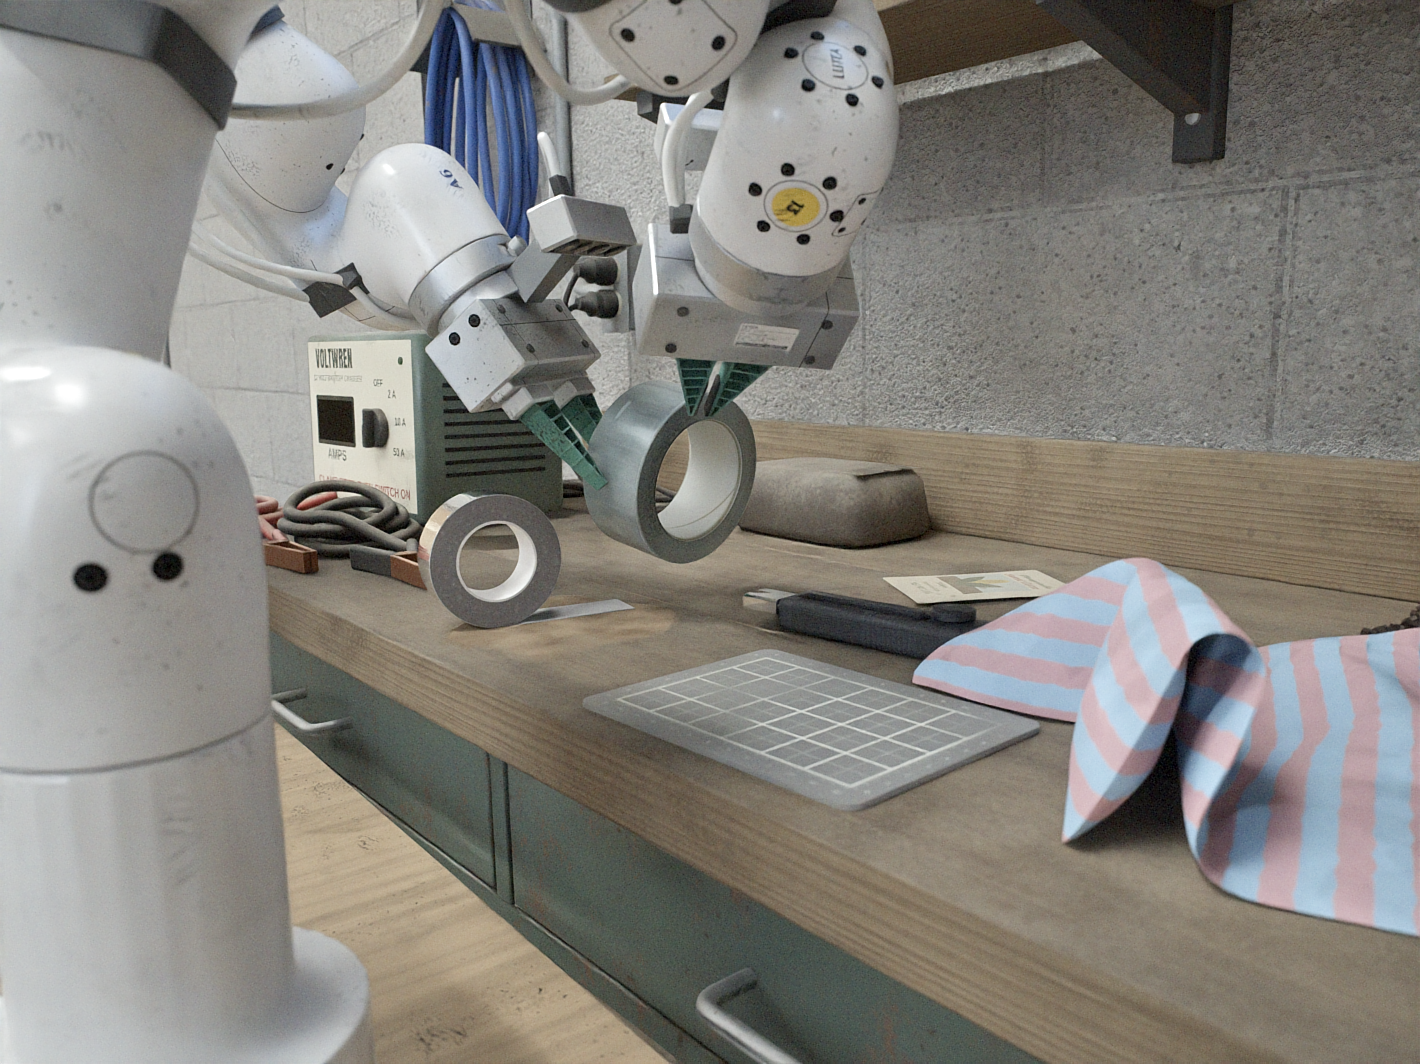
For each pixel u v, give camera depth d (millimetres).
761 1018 516
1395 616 694
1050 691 516
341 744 903
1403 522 726
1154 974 313
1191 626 372
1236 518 810
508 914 706
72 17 368
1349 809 385
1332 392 786
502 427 1083
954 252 1021
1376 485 736
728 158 479
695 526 735
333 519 941
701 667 603
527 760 567
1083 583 511
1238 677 372
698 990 553
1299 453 809
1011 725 505
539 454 1115
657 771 477
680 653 643
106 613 289
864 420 1134
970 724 507
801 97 453
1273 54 788
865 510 936
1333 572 763
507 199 1472
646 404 686
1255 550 803
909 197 1052
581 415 711
